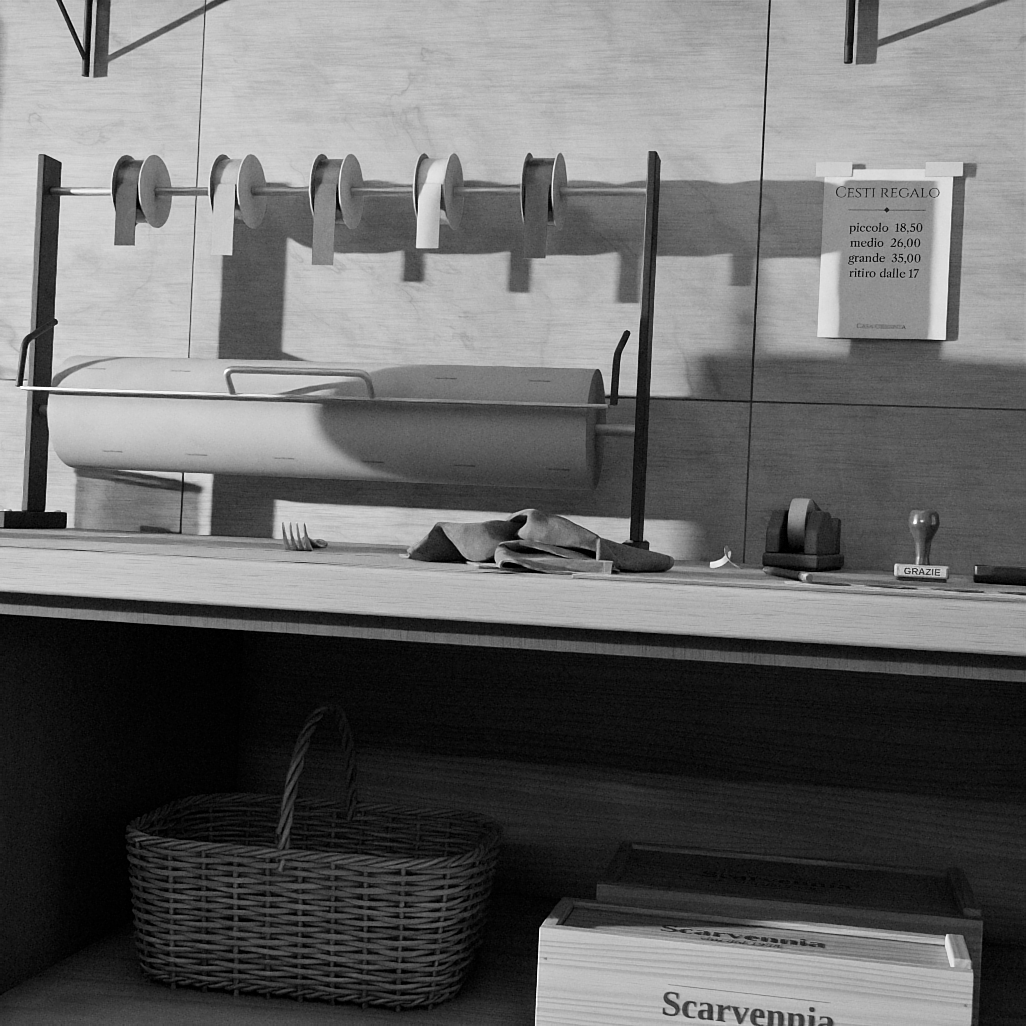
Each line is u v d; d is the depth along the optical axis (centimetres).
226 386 165.4
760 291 170.7
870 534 167.8
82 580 114.7
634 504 159.6
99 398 167.9
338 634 113.4
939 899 140.8
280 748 180.7
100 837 148.3
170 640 161.9
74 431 169.0
